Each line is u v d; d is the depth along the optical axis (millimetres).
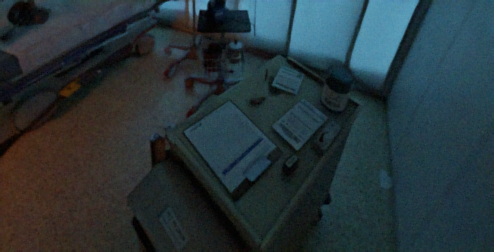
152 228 821
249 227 770
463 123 1199
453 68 1413
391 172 1901
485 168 992
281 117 1100
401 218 1574
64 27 1810
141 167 1727
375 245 1529
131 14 2257
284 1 2459
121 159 1757
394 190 1770
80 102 2088
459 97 1286
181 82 2363
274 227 777
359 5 2234
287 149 1005
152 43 2631
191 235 798
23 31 1733
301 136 1038
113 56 2228
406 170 1671
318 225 1572
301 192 864
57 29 1785
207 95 2106
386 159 1979
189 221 822
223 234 807
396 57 2291
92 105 2075
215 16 1656
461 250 1006
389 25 2219
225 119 1078
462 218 1047
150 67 2480
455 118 1273
